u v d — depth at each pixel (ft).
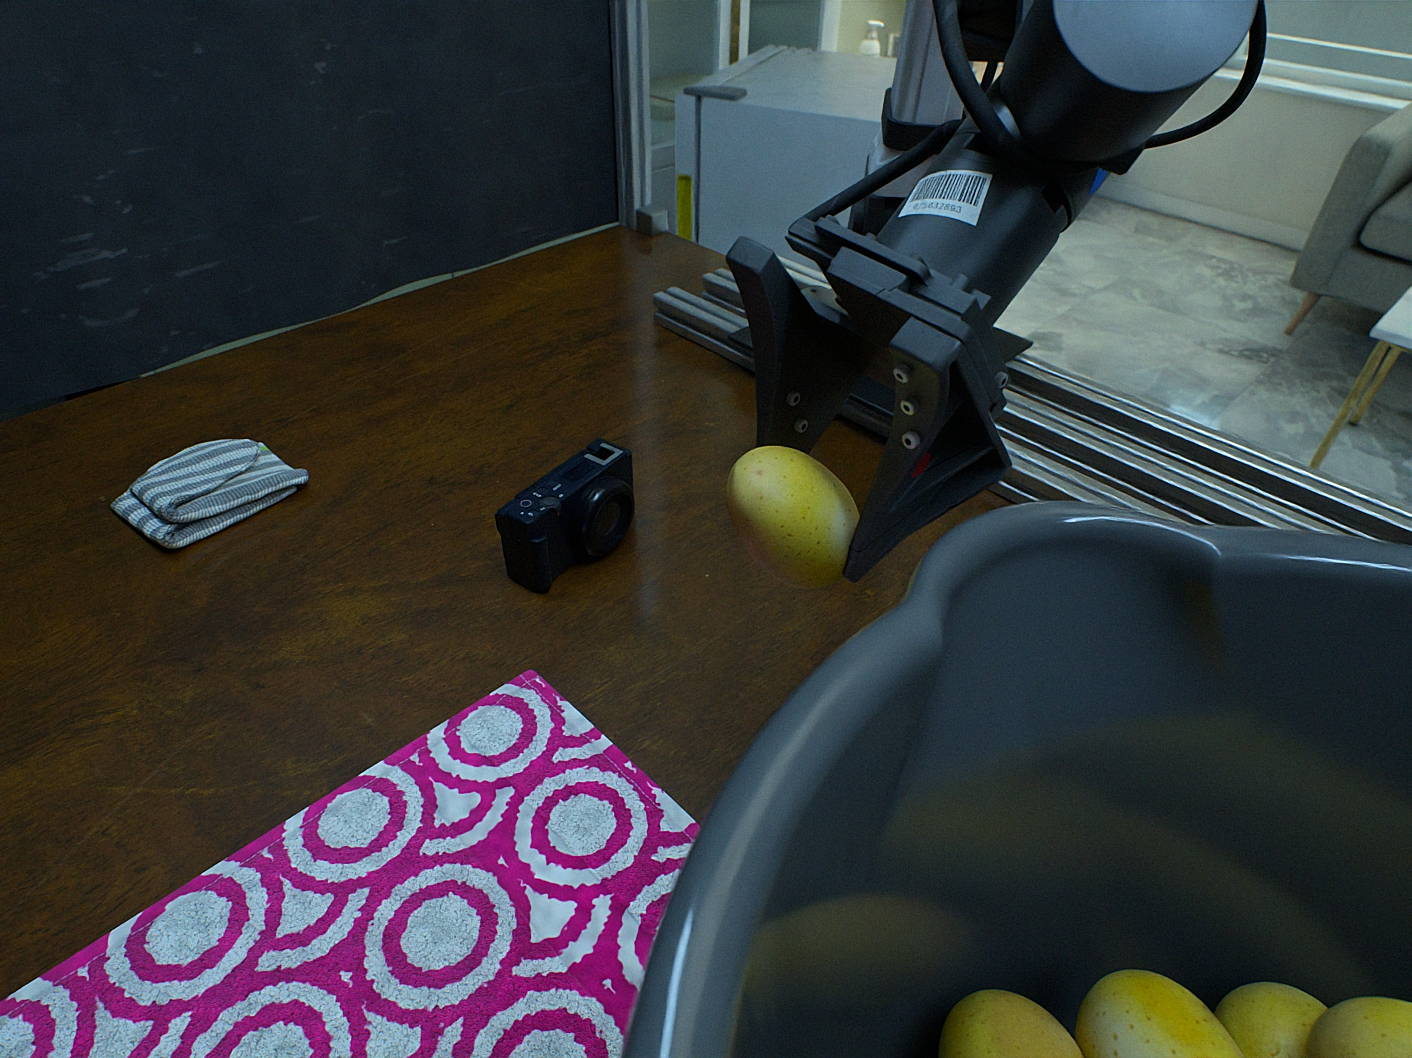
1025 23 0.905
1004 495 2.212
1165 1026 0.925
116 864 1.421
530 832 1.465
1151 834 1.002
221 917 1.344
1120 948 1.109
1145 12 0.813
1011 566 0.838
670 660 1.780
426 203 3.004
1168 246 10.945
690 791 1.546
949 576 0.770
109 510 2.112
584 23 3.087
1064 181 1.039
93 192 2.316
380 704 1.680
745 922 0.531
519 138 3.130
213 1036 1.216
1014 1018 0.977
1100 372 8.465
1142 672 0.891
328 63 2.579
